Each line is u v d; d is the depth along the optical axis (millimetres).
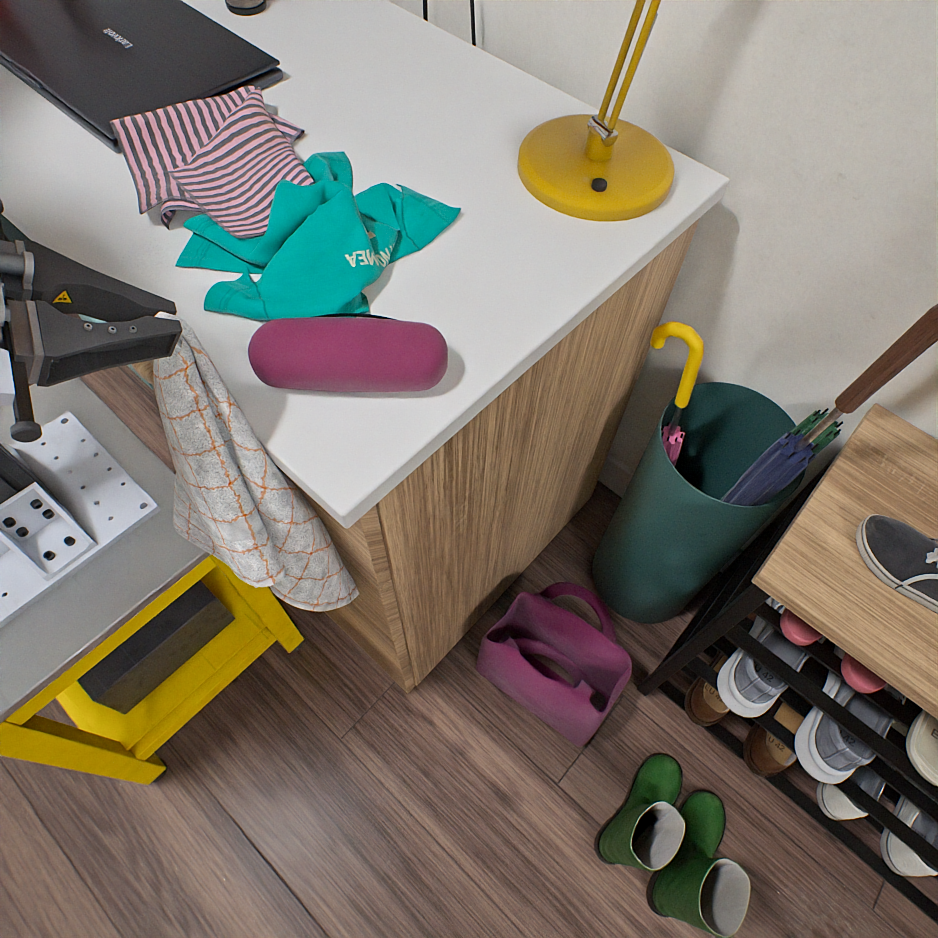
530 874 991
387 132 715
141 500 757
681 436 903
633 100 774
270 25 822
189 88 697
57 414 824
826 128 651
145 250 597
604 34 746
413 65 791
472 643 1174
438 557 748
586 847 1014
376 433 505
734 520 832
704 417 975
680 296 919
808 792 1073
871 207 670
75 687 956
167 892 954
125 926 932
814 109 648
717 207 790
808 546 687
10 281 358
